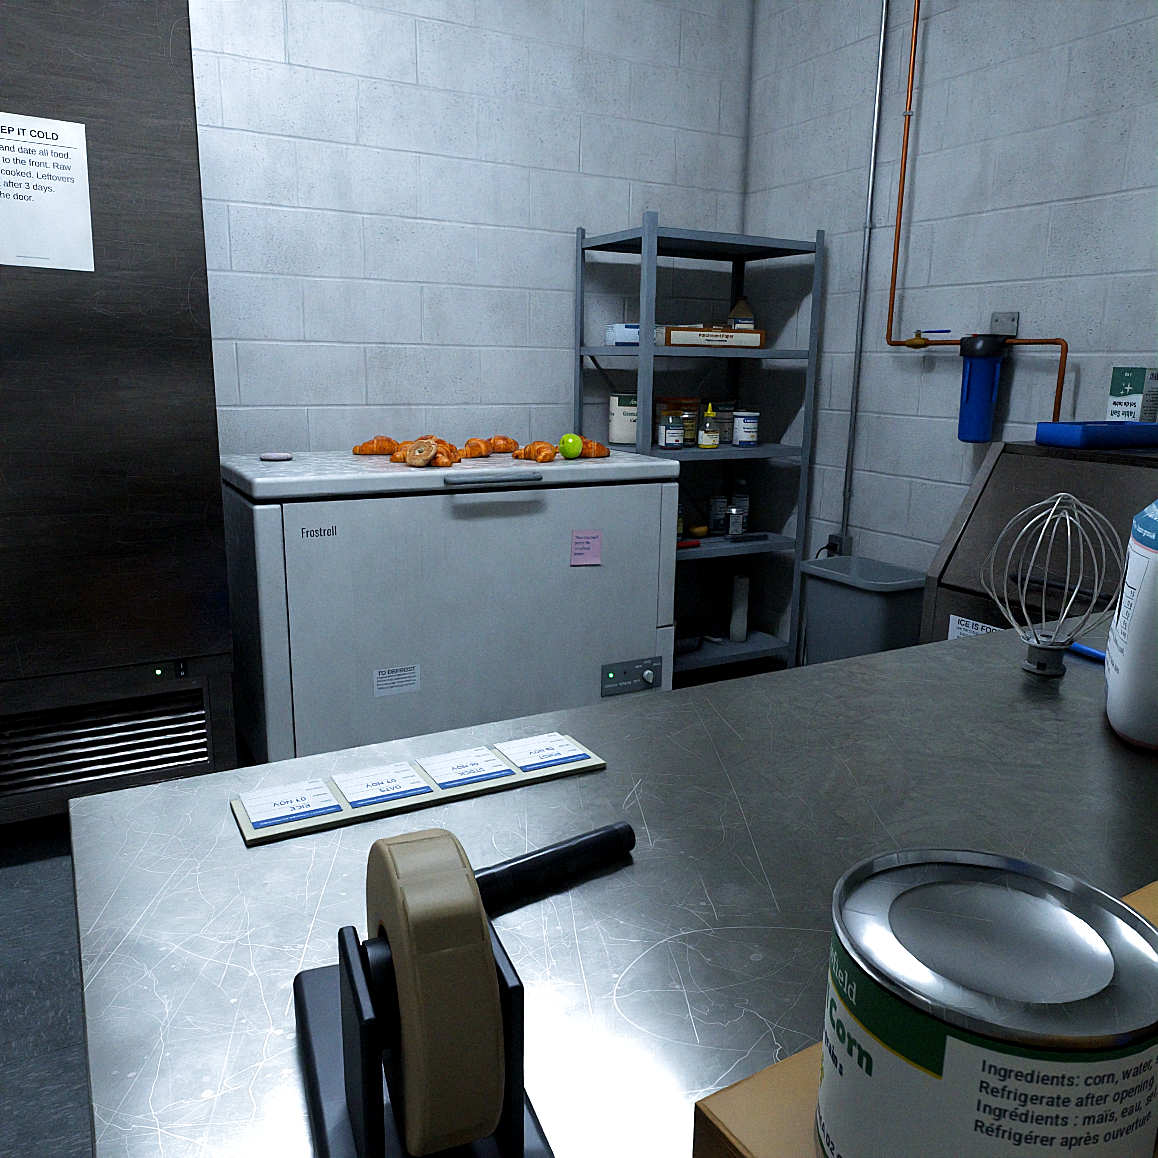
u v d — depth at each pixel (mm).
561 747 655
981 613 2070
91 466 2011
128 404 2022
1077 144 2532
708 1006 400
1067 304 2599
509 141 3210
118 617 2097
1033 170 2648
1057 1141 227
